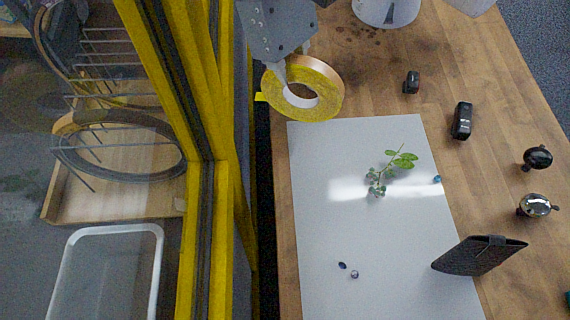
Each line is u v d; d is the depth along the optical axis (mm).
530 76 986
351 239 757
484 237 583
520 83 974
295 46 454
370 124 904
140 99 1896
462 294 708
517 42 2197
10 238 1583
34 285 1489
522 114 924
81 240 807
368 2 1046
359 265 731
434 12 1110
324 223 774
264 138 1849
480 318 688
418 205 798
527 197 755
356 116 917
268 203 1671
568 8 2326
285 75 479
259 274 1513
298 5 436
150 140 1773
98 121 1242
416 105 936
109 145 1336
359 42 1046
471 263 642
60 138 1310
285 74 478
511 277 727
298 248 746
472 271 673
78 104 1804
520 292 714
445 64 1006
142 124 1273
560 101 1981
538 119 917
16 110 1910
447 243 757
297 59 475
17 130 1850
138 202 1613
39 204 1658
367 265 732
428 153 864
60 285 748
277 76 483
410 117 915
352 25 1080
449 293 708
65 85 1998
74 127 1259
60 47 2134
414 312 691
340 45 1040
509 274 730
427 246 753
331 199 802
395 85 969
